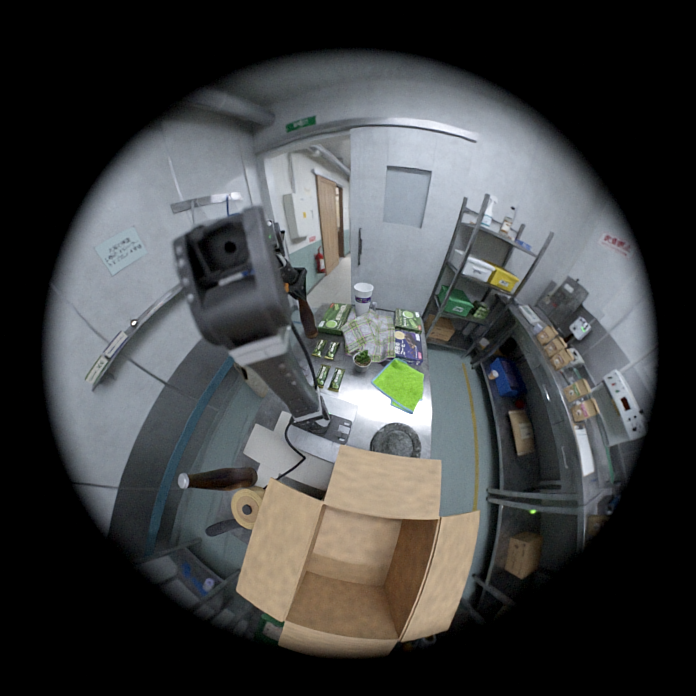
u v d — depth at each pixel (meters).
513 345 1.190
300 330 1.884
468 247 0.690
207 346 0.912
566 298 0.462
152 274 0.369
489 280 0.839
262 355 0.135
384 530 0.213
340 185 2.190
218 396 1.067
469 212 0.690
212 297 0.089
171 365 0.616
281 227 1.248
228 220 0.071
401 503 0.164
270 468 0.313
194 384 0.815
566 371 0.435
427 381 0.491
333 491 0.182
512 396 0.983
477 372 1.438
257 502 0.216
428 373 0.512
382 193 0.778
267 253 0.088
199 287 0.092
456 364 1.521
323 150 0.928
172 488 0.435
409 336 0.581
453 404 1.221
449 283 1.275
